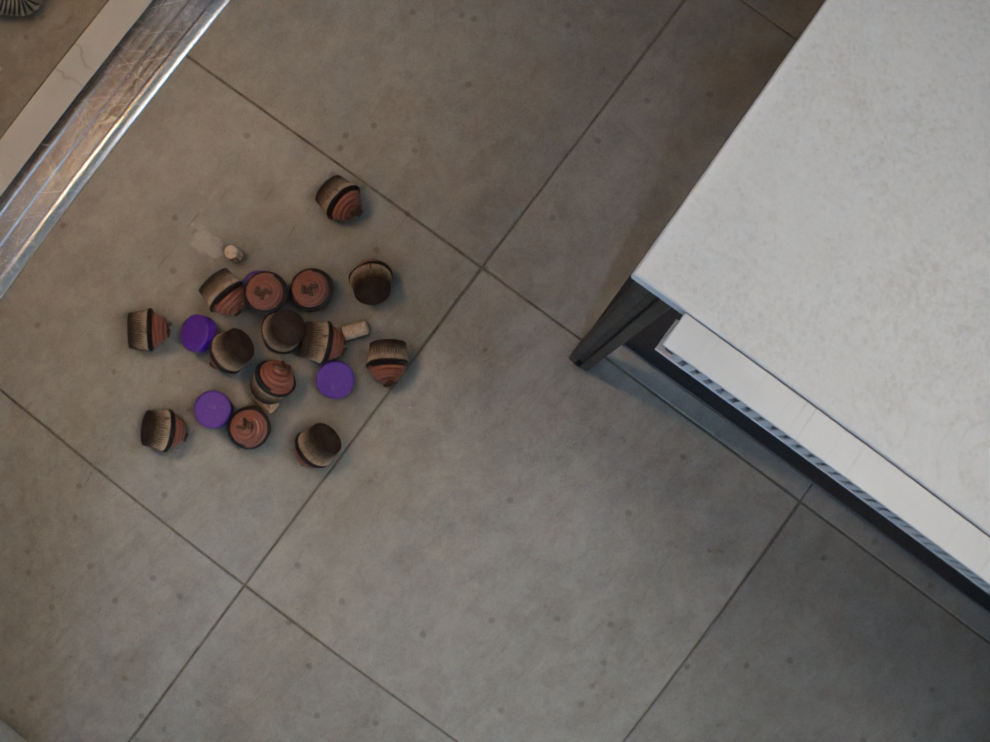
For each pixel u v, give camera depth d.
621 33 1.796
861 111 0.887
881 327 0.872
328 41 1.796
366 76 1.791
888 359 0.870
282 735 1.705
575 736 1.704
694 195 0.881
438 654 1.715
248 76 1.792
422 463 1.740
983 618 1.715
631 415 1.745
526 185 1.775
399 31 1.797
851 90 0.888
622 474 1.738
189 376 1.752
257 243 1.769
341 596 1.723
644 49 1.794
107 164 1.781
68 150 1.773
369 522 1.733
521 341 1.755
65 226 1.773
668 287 0.875
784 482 1.735
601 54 1.793
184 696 1.710
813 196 0.881
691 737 1.703
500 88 1.789
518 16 1.799
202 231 1.771
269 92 1.789
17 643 1.717
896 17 0.894
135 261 1.767
